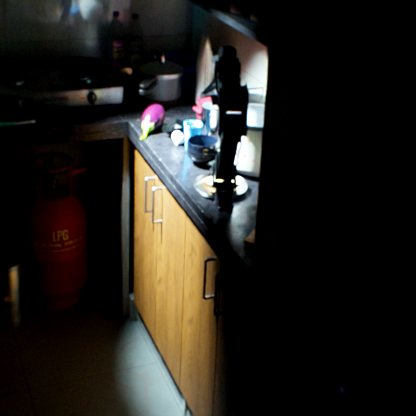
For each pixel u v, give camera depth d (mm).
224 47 2399
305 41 1648
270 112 1782
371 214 1893
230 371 2346
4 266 3217
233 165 2316
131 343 3279
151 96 3257
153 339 3217
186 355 2739
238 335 2259
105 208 3563
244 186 2554
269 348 1914
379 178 1863
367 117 1785
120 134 3089
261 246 1899
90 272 3782
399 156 1723
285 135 1721
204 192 2504
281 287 1860
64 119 3056
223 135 2146
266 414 1990
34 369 3082
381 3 1691
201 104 2906
